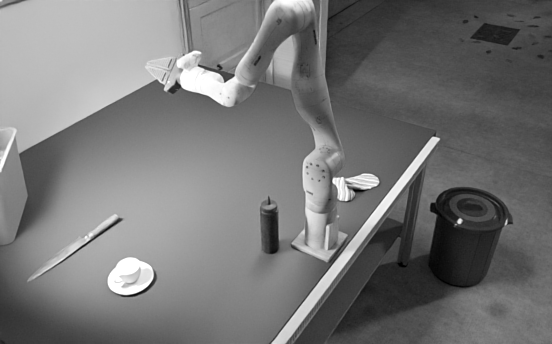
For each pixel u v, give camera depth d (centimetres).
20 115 204.9
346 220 173.7
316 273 155.0
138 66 248.9
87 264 159.5
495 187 309.6
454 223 228.0
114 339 137.5
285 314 143.1
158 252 163.2
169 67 163.2
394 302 241.9
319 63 135.1
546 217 287.5
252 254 161.8
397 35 501.4
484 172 321.8
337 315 207.6
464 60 453.3
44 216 178.0
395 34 503.5
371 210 177.6
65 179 194.9
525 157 334.0
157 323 141.4
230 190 187.8
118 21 230.7
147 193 187.2
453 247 236.0
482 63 447.8
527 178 316.2
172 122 227.1
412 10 556.7
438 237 242.2
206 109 235.9
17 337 138.5
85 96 228.3
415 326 230.9
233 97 148.6
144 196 185.9
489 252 236.5
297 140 213.8
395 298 243.7
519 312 236.1
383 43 486.4
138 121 228.3
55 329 140.4
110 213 178.7
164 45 259.0
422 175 226.8
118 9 228.7
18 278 155.4
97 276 155.5
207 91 154.5
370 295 245.4
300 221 173.7
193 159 204.0
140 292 150.2
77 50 217.6
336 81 425.0
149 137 217.6
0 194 157.0
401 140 212.5
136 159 204.7
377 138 214.0
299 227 171.4
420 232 279.5
